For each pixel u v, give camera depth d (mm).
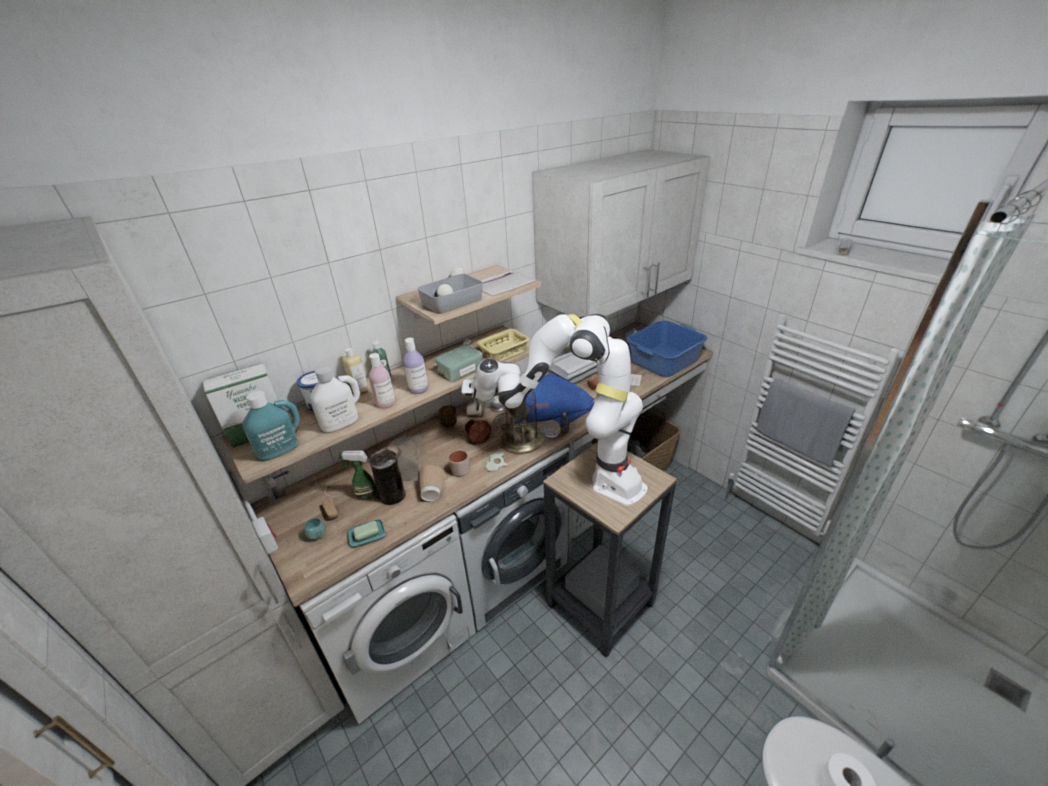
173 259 1475
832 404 2284
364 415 1846
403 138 1769
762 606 2461
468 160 1958
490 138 1981
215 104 1401
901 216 2091
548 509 2094
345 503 1936
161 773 1415
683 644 2318
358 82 1605
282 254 1660
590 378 2537
